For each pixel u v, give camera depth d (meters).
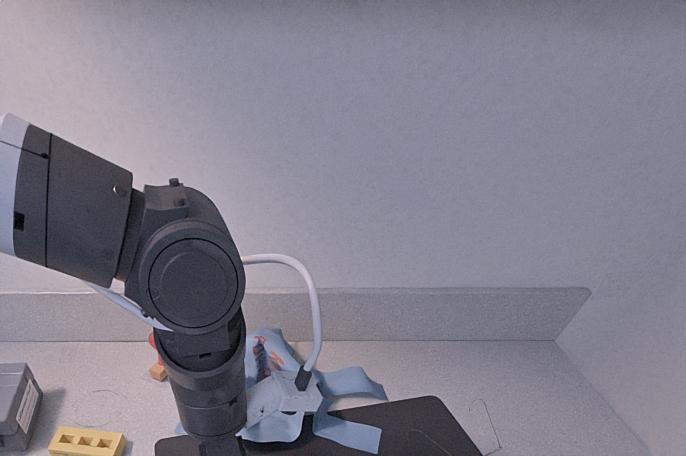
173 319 0.215
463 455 0.507
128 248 0.192
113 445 0.490
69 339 0.648
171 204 0.188
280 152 0.463
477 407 0.567
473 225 0.532
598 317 0.651
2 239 0.176
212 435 0.298
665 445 0.595
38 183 0.164
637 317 0.634
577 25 0.384
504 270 0.584
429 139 0.455
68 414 0.551
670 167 0.481
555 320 0.634
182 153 0.462
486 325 0.640
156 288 0.200
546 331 0.651
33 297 0.587
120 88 0.415
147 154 0.462
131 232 0.189
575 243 0.553
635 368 0.638
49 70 0.403
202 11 0.373
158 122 0.439
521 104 0.431
